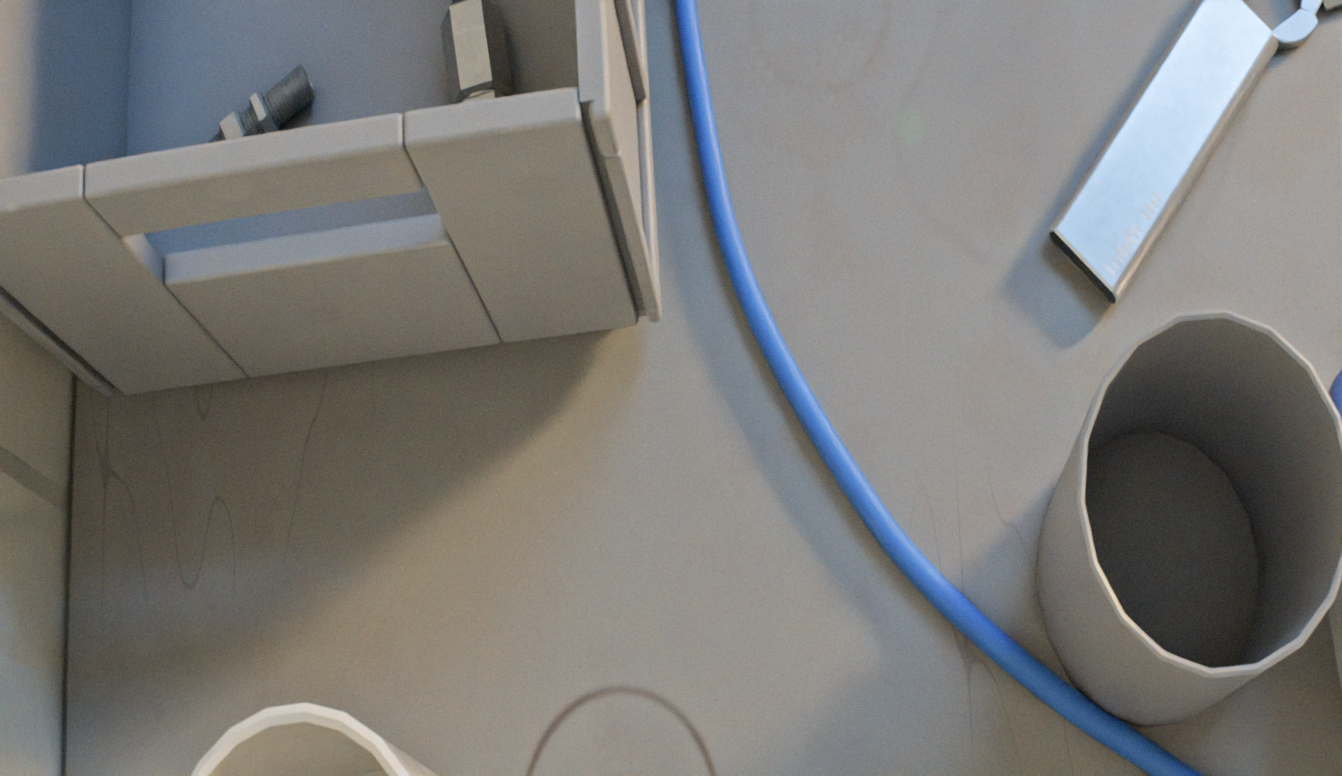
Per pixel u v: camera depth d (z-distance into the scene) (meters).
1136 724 0.528
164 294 0.484
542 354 0.565
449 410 0.563
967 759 0.532
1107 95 0.574
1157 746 0.523
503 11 0.575
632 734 0.538
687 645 0.543
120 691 0.549
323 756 0.498
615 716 0.540
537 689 0.543
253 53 0.577
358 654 0.548
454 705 0.543
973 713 0.534
